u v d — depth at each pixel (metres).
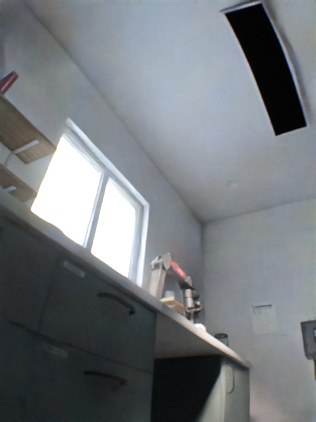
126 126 2.626
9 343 0.582
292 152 2.762
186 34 1.986
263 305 2.792
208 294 3.118
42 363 0.635
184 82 2.280
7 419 0.503
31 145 1.400
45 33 1.932
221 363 1.571
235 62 2.129
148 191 2.663
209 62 2.143
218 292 3.081
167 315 1.147
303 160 2.830
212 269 3.272
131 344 0.936
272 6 1.747
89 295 0.836
